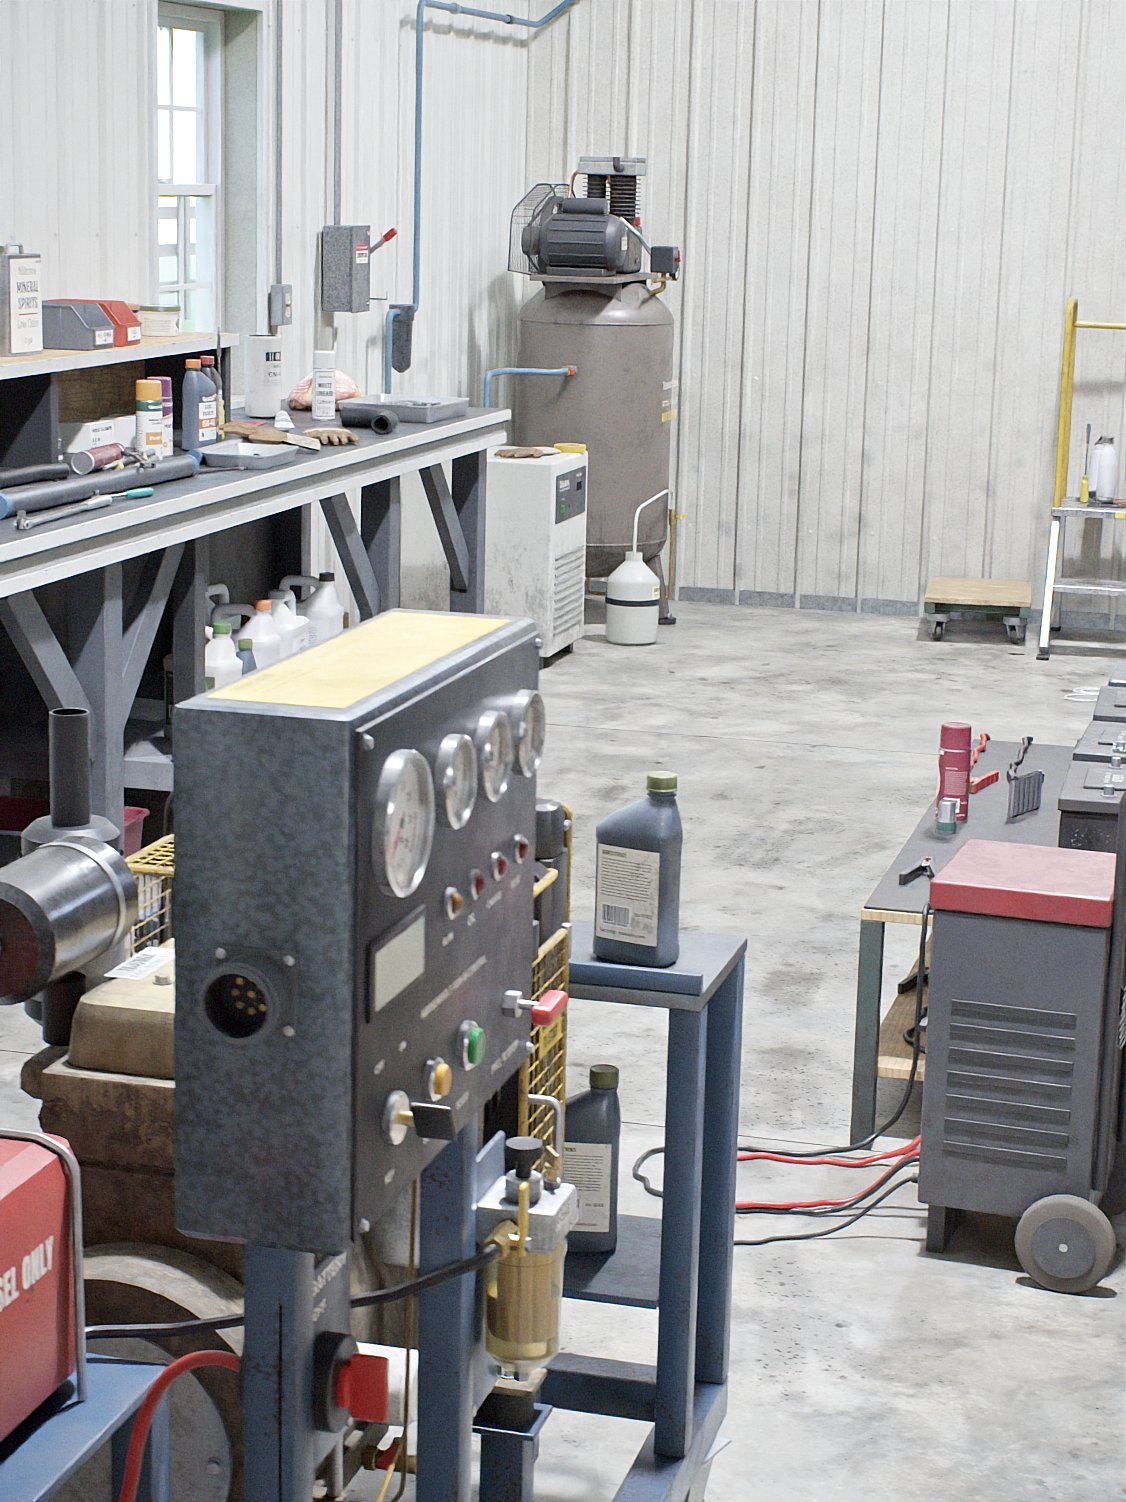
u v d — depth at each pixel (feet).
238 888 6.171
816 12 35.595
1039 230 35.390
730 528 37.225
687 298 36.705
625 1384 11.771
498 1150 8.072
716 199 36.407
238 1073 6.261
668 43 36.174
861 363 36.325
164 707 22.509
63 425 23.168
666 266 34.539
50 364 21.553
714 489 37.179
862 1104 16.537
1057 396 35.715
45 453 21.897
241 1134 6.290
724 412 36.923
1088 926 14.249
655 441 34.857
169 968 9.004
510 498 31.729
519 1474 9.869
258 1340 6.421
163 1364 7.937
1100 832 16.037
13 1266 7.261
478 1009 7.123
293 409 27.750
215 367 25.238
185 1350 8.371
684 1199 10.823
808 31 35.668
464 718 6.799
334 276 29.828
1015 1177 14.623
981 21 35.074
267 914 6.164
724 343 36.754
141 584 20.719
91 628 19.742
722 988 11.375
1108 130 34.925
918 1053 16.284
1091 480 35.180
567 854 10.557
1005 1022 14.479
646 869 10.895
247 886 6.164
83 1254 8.633
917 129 35.546
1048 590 33.969
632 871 10.928
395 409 26.684
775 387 36.689
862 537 36.711
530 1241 7.745
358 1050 6.212
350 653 6.805
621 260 34.243
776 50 35.810
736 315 36.638
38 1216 7.386
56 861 8.873
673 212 36.582
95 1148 8.656
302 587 29.009
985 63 35.162
